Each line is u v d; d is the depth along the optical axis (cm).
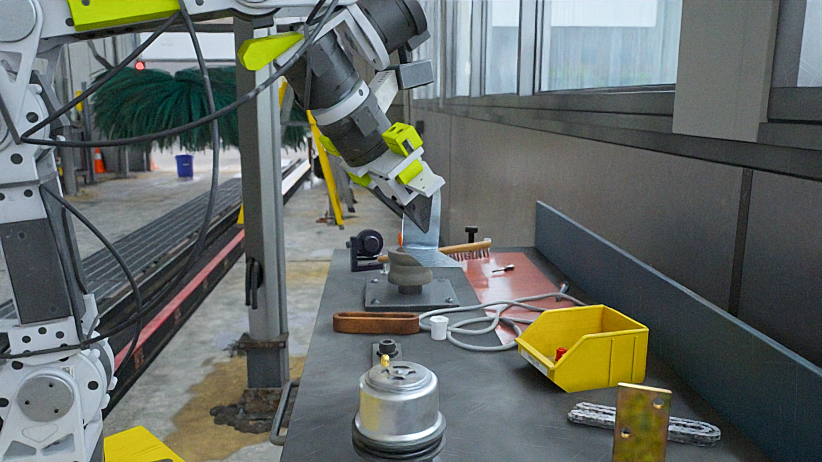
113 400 268.5
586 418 73.7
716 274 105.9
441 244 515.9
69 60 1124.7
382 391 57.3
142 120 883.7
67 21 48.8
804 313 84.2
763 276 93.1
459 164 420.7
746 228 97.1
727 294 102.6
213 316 382.3
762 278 93.3
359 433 58.7
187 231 632.3
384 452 57.5
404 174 56.7
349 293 124.9
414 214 61.1
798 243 85.3
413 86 61.7
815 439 60.2
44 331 52.0
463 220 404.7
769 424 67.2
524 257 153.1
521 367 90.3
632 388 50.1
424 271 118.8
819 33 84.6
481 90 368.9
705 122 107.2
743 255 97.9
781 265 88.9
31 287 51.3
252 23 53.0
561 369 81.4
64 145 46.0
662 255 125.7
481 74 367.3
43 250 51.0
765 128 91.1
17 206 50.4
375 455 57.7
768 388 67.3
